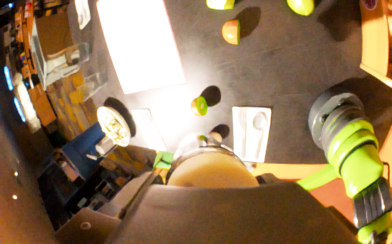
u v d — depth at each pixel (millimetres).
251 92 355
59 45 659
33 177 3454
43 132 5717
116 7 354
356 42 151
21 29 1238
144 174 83
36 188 2960
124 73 495
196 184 68
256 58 305
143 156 2340
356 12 109
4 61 2444
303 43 235
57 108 3935
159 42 377
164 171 1179
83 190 3415
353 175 121
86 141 1670
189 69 391
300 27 219
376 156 90
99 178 4028
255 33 274
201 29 318
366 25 99
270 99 341
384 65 80
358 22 120
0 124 2017
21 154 3493
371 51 114
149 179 78
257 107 368
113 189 2946
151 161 2313
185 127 514
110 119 638
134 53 430
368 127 130
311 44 226
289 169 782
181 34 343
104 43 458
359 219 63
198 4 283
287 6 206
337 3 132
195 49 353
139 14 346
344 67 203
